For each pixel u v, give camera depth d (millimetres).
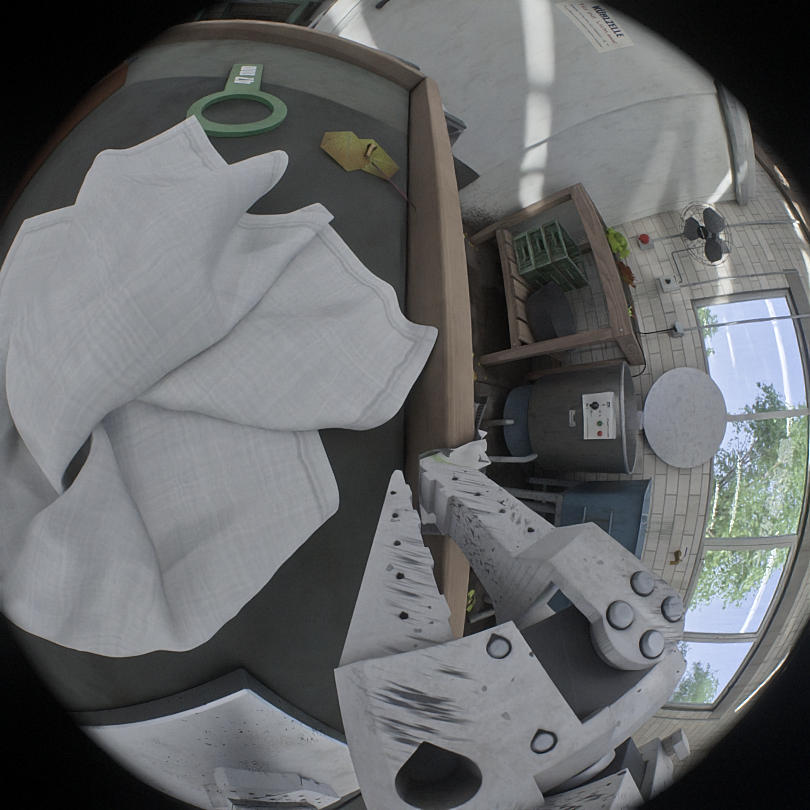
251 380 81
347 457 114
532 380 1996
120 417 57
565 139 766
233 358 77
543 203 1175
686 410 1027
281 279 97
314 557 100
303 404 94
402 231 139
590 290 1585
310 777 50
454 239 125
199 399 70
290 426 93
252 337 84
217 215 53
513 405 1469
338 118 112
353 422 102
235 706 51
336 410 97
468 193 1337
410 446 133
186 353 61
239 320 81
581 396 1112
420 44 338
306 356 93
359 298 112
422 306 131
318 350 96
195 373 69
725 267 713
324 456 102
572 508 1135
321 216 92
